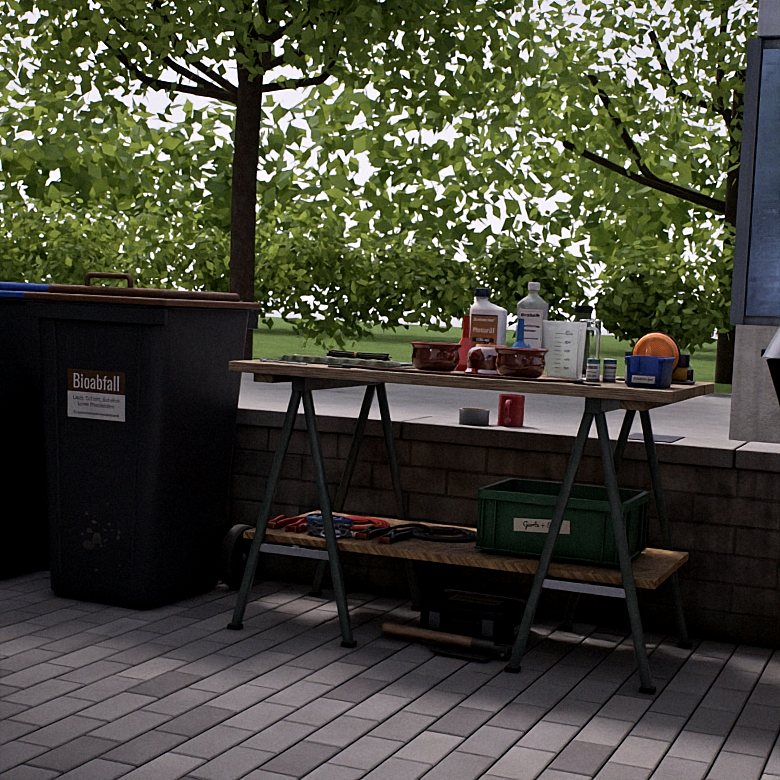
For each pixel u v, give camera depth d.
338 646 3.588
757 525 3.802
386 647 3.603
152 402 3.797
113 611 3.856
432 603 3.790
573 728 2.974
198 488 4.029
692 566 3.877
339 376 3.510
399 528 3.891
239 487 4.432
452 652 3.561
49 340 3.919
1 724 2.811
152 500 3.837
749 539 3.812
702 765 2.768
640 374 3.266
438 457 4.161
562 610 4.030
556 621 4.002
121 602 3.903
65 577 3.974
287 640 3.642
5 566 4.188
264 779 2.563
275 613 3.929
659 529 3.909
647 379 3.257
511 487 3.792
